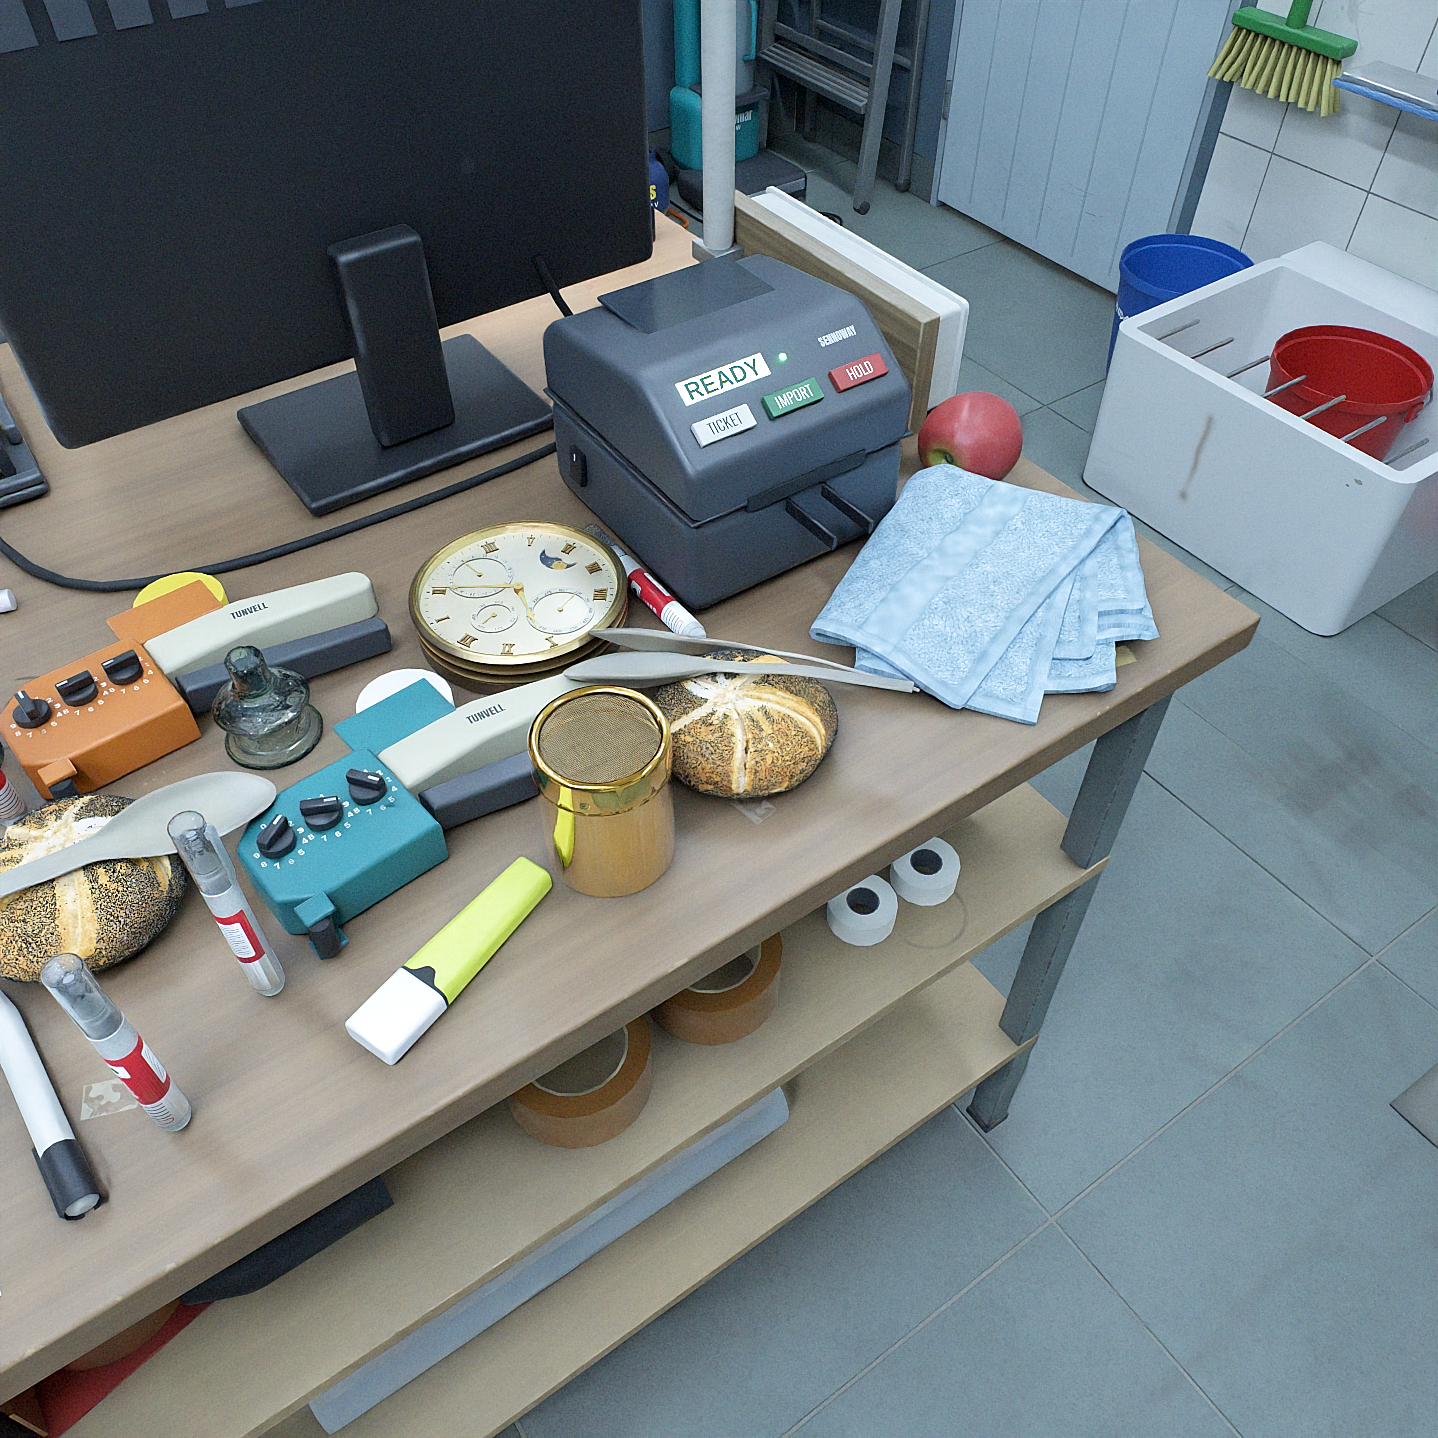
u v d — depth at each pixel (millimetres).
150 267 719
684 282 768
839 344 730
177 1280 503
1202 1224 1268
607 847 586
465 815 641
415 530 826
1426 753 1715
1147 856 1594
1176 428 1929
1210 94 2214
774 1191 1093
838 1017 881
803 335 723
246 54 681
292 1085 549
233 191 721
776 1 2898
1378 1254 1247
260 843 587
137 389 758
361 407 906
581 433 783
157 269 722
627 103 838
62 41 627
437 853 626
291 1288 754
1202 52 2194
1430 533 1833
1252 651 1860
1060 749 705
